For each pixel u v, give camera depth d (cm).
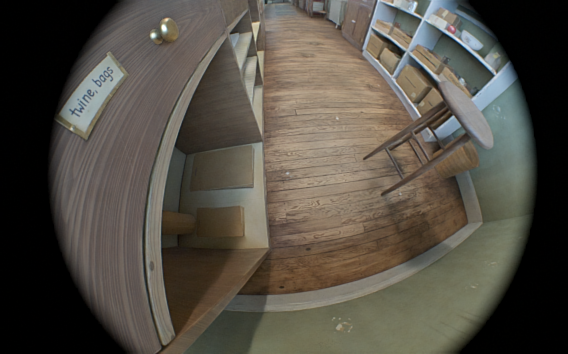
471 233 51.7
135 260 5.7
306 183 83.9
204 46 16.5
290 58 140.8
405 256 65.2
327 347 23.0
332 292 56.0
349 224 74.7
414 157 90.7
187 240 60.6
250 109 55.8
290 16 253.5
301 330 32.8
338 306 44.4
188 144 69.9
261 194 70.5
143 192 8.0
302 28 198.0
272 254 69.3
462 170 64.6
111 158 5.2
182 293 14.4
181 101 13.7
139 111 7.5
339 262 67.0
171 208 61.2
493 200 45.0
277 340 28.1
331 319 36.6
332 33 189.2
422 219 73.0
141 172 8.0
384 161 89.2
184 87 14.5
